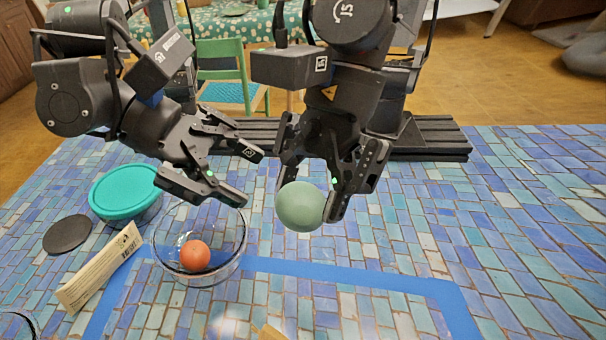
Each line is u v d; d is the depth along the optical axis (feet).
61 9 1.168
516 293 1.644
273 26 1.103
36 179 2.805
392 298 1.648
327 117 1.234
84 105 1.030
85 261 2.067
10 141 9.305
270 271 1.832
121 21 1.252
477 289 1.656
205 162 1.214
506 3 9.516
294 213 1.199
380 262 1.795
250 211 2.186
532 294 1.643
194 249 1.849
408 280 1.706
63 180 2.742
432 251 1.813
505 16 10.781
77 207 2.460
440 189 2.130
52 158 3.021
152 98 1.168
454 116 7.418
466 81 8.430
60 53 1.222
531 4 9.652
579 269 1.730
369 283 1.714
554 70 8.241
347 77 1.113
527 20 9.719
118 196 2.180
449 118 2.470
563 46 8.855
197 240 1.907
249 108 5.832
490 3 9.964
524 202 2.006
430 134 2.352
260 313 1.666
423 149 2.277
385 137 2.345
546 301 1.626
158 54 1.009
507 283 1.675
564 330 1.555
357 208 2.092
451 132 2.340
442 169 2.260
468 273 1.713
